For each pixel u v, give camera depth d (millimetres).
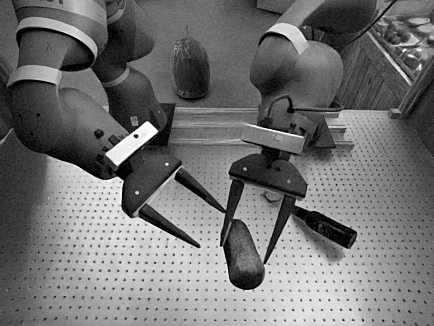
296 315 704
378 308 715
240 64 3352
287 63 427
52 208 914
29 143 434
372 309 714
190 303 721
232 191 464
